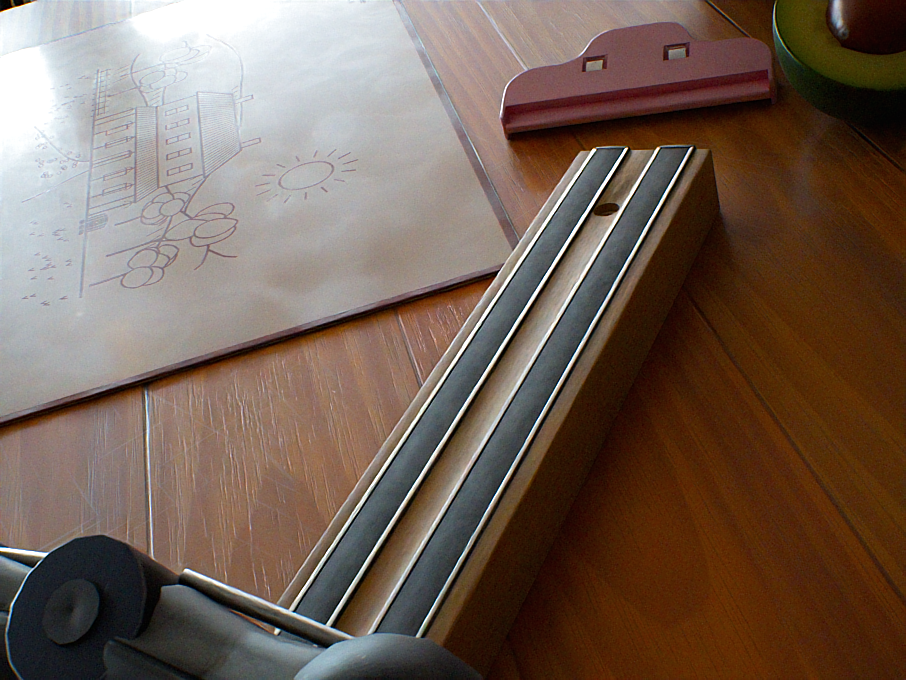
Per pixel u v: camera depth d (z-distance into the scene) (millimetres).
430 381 432
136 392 516
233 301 550
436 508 382
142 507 457
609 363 430
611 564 386
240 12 831
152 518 451
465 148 612
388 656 127
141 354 533
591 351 425
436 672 127
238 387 503
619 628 366
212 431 484
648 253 463
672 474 410
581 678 355
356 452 455
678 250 483
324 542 381
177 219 622
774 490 394
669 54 606
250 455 467
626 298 444
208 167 660
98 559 145
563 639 367
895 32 521
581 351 425
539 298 456
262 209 610
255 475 457
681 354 457
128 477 473
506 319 448
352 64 723
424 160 612
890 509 378
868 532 373
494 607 364
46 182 691
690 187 492
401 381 482
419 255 545
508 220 551
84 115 753
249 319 536
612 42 621
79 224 642
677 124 589
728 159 554
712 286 484
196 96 737
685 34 611
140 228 623
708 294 481
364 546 375
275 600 406
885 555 365
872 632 345
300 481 449
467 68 689
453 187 585
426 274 532
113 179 674
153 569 145
